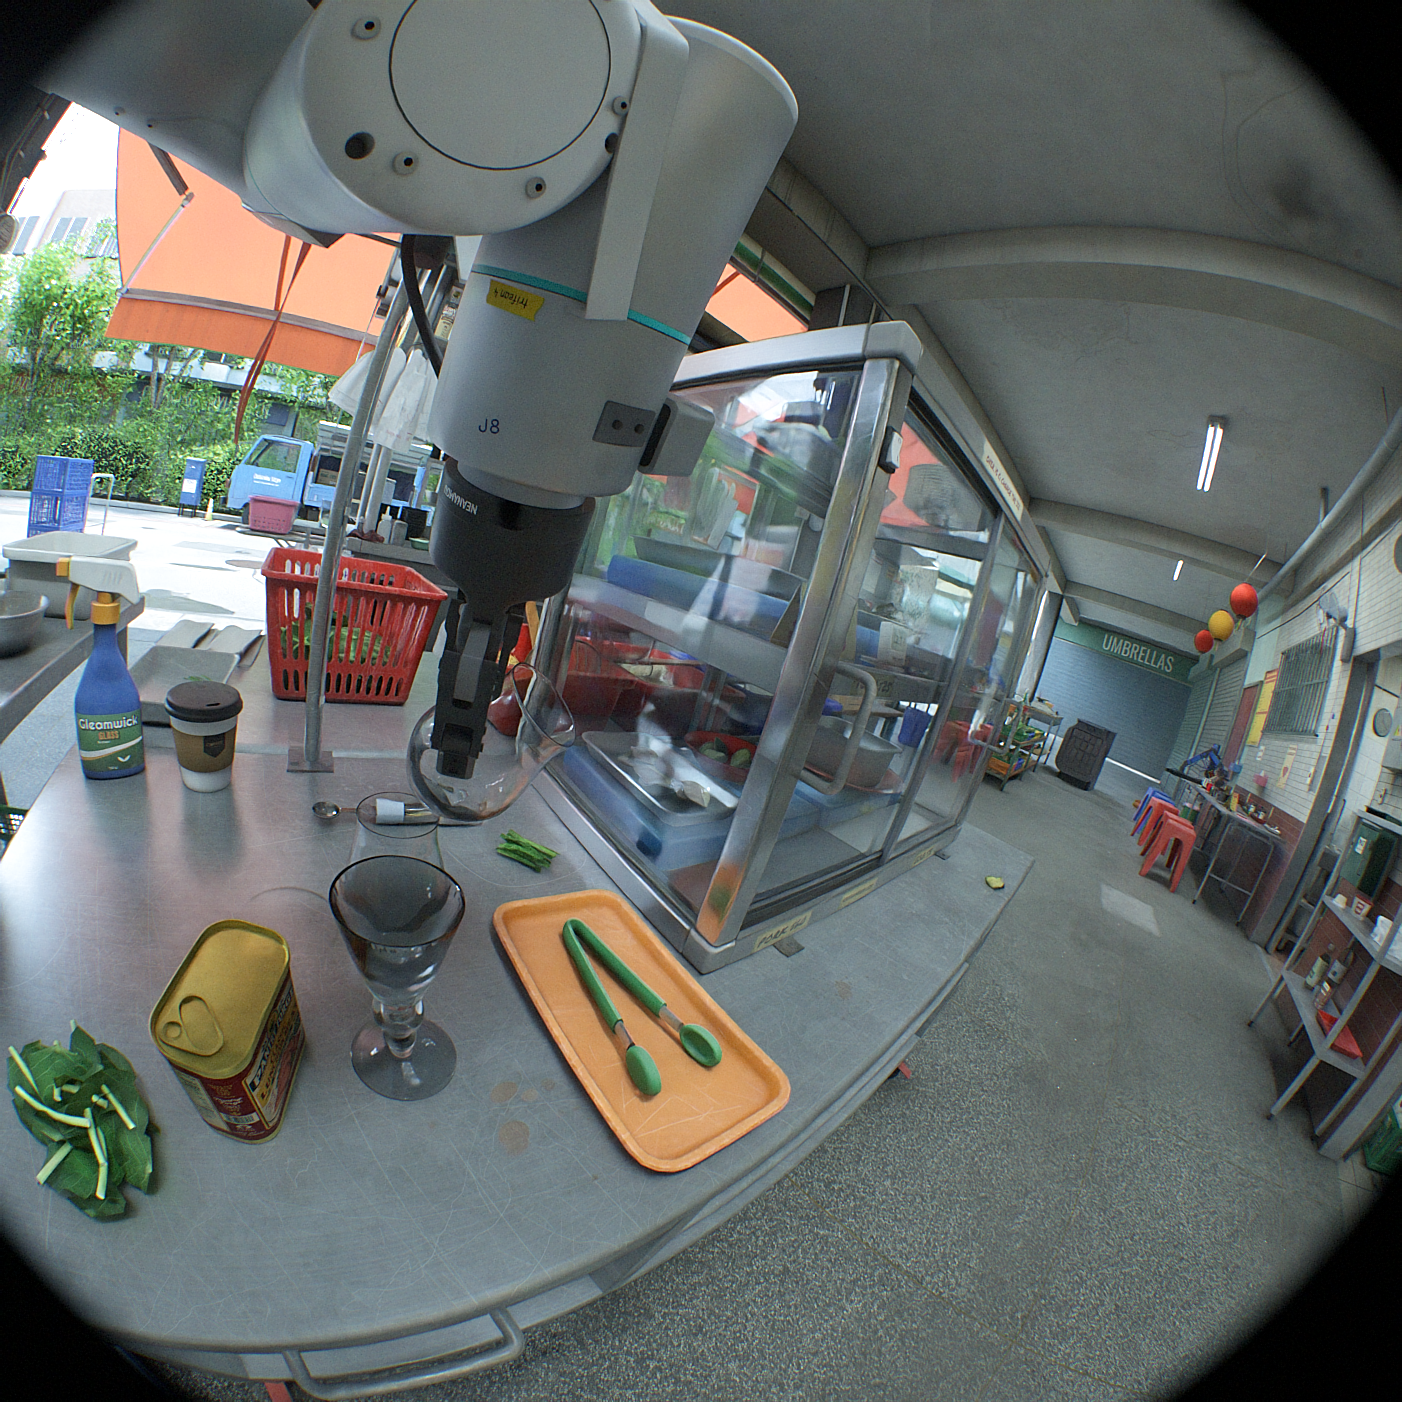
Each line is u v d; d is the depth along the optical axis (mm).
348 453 443
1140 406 2429
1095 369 2376
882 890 620
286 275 1881
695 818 546
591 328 145
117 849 246
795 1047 333
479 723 219
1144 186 870
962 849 821
